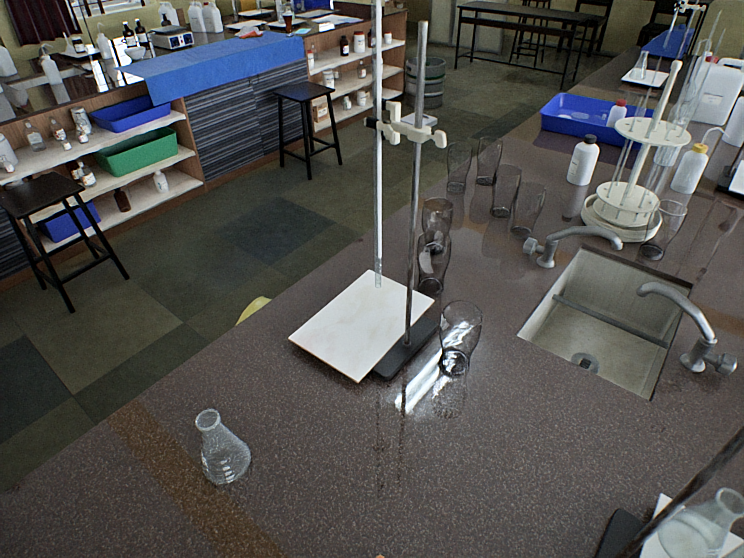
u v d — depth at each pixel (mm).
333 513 738
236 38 3495
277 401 910
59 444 1806
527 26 5010
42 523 725
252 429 861
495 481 774
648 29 5635
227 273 2651
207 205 3260
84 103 2860
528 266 1229
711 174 1629
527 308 1103
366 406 897
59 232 2759
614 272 1295
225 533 715
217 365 984
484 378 944
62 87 2639
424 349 1009
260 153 3666
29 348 2216
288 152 3554
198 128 3138
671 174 1631
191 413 890
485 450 819
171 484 778
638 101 2243
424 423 865
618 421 856
